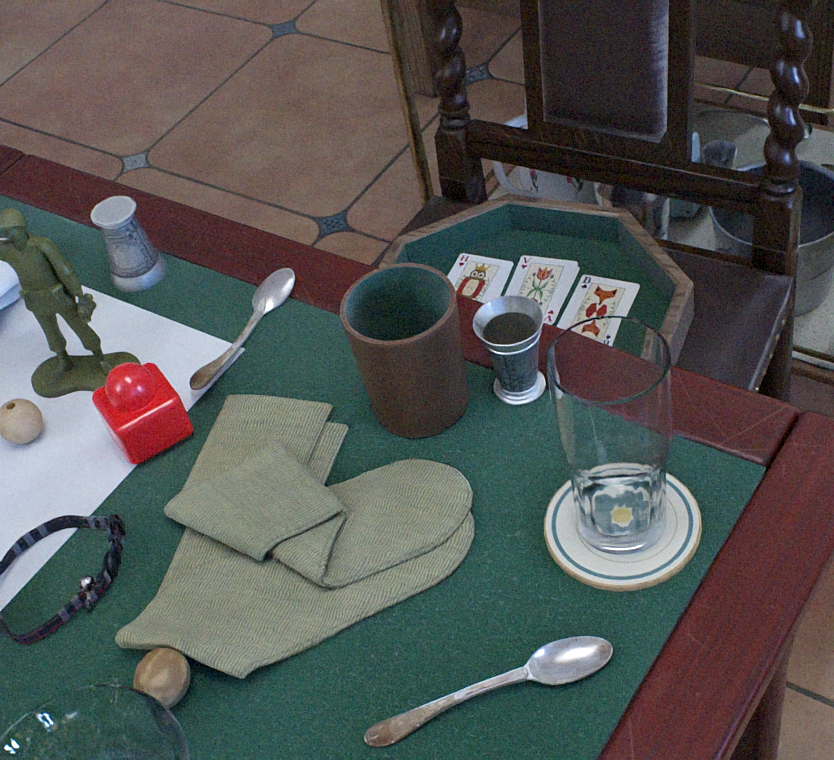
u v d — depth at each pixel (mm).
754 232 1263
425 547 763
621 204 1556
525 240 1323
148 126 2445
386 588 752
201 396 889
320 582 751
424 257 1318
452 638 728
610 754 665
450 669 714
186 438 864
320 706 712
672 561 733
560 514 768
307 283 949
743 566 728
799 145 1756
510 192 1689
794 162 1206
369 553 767
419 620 739
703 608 714
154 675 708
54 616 767
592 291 1256
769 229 1252
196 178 2310
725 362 1188
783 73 1145
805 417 792
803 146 1760
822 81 1875
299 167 2282
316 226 2164
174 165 2347
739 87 2234
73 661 758
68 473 860
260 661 725
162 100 2497
